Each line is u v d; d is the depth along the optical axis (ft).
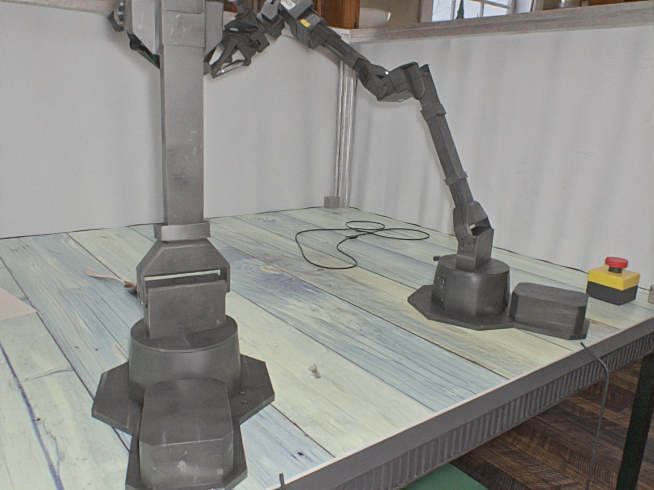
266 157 5.555
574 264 4.217
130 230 4.697
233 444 1.855
